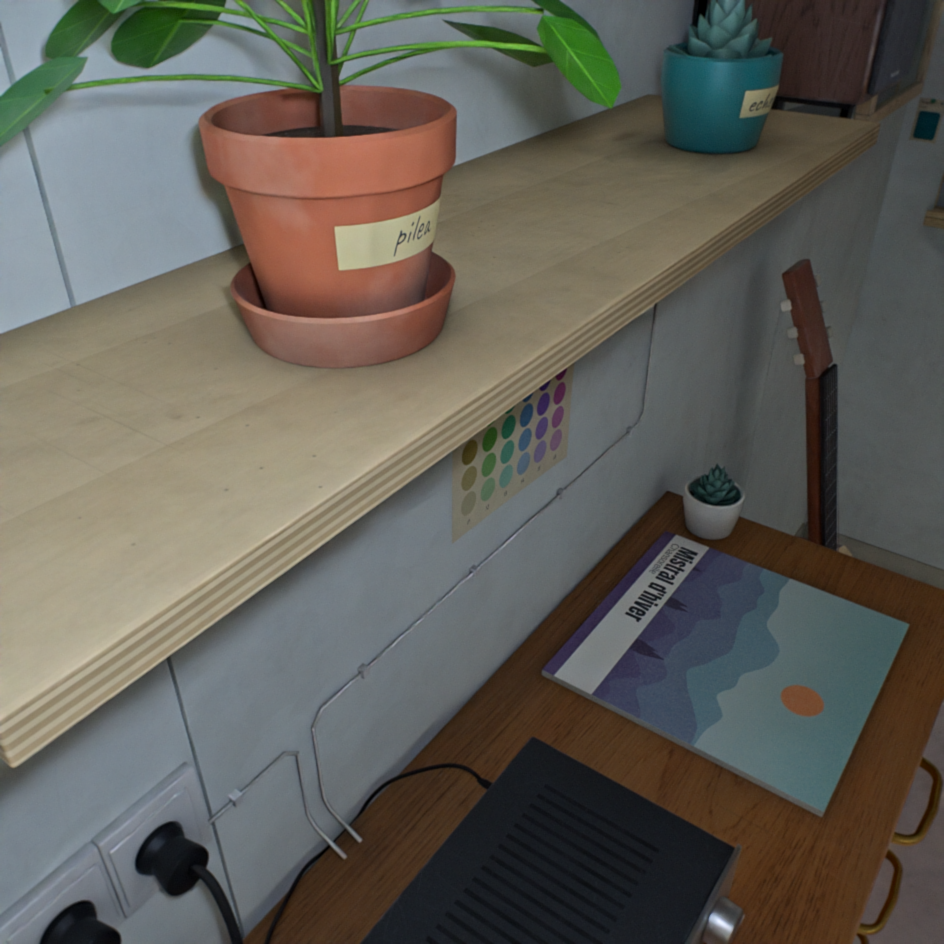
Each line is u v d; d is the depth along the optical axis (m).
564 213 0.562
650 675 0.993
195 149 0.476
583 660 1.013
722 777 0.890
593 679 0.989
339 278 0.368
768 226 1.311
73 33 0.360
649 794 0.874
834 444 1.367
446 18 0.602
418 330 0.389
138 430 0.344
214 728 0.645
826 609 1.080
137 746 0.586
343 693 0.772
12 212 0.408
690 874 0.720
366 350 0.381
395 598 0.791
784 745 0.912
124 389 0.372
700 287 1.163
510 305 0.442
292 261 0.365
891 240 1.913
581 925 0.686
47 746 0.525
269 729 0.700
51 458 0.328
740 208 0.568
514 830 0.754
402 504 0.751
